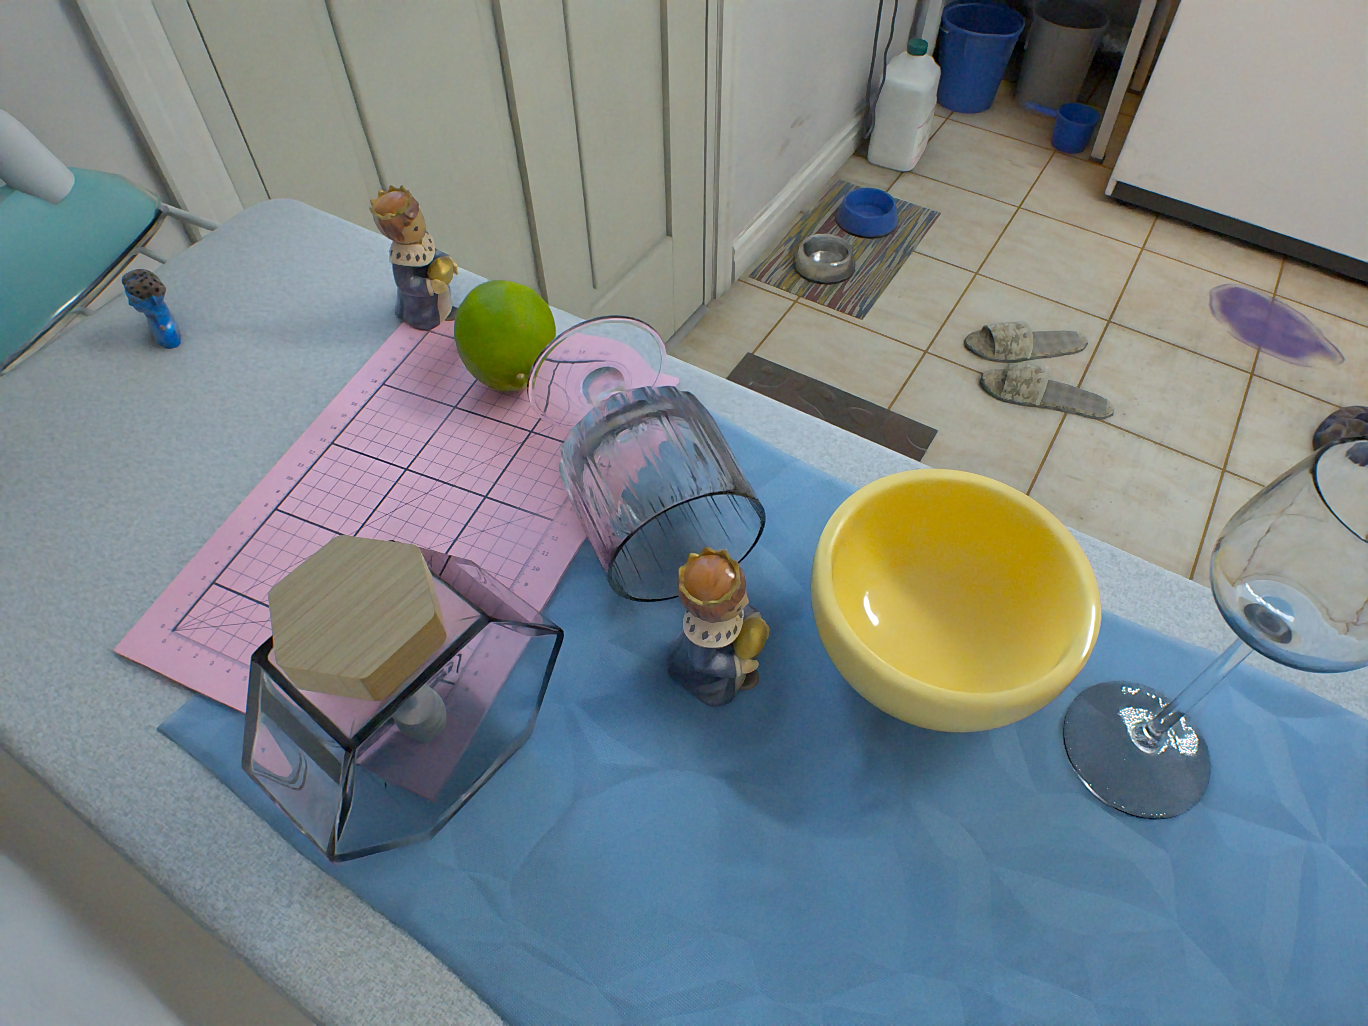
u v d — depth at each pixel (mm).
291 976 326
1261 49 1692
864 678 342
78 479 473
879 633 399
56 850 483
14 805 511
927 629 402
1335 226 1843
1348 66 1629
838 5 1807
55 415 503
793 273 1944
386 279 573
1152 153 1950
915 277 1942
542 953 330
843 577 400
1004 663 386
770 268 1955
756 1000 320
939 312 1872
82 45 641
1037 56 2251
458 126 1039
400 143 973
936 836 356
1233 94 1776
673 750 379
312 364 525
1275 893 339
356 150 933
